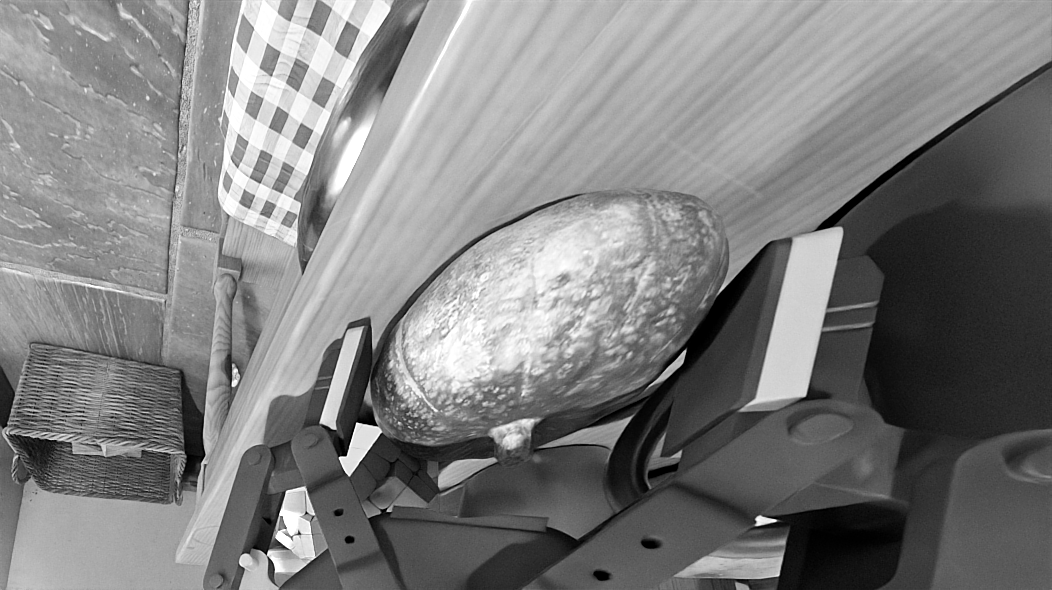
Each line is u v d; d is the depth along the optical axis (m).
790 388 0.059
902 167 0.073
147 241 0.707
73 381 0.963
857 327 0.059
